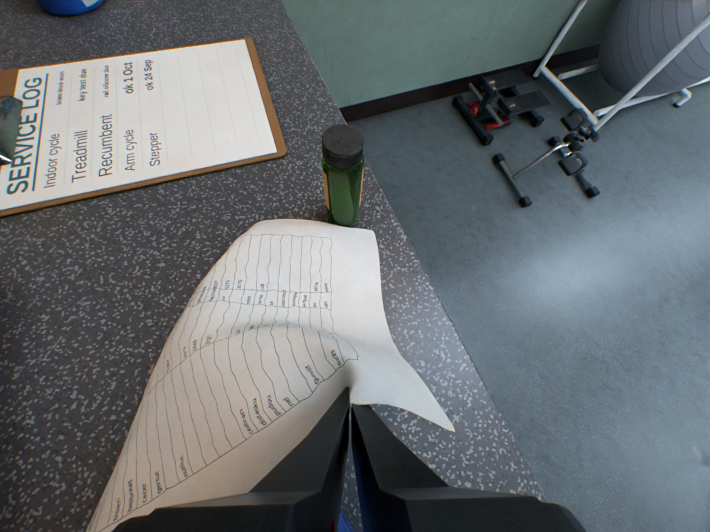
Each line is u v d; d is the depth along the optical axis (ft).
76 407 0.647
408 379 0.419
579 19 5.008
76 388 0.662
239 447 0.426
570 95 5.200
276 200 0.901
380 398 0.319
